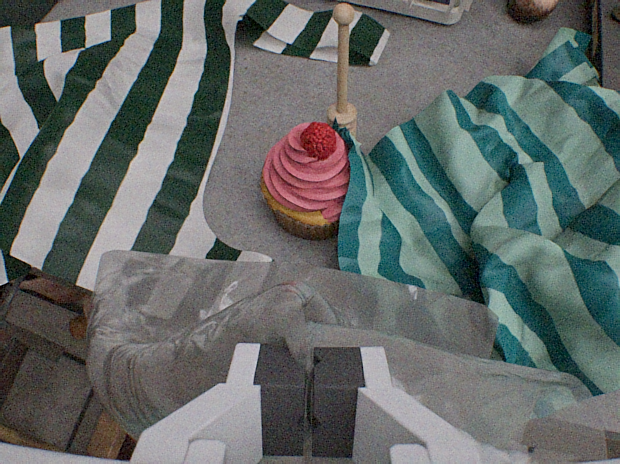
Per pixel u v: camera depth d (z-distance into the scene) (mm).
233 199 347
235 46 423
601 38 352
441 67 404
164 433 78
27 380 1149
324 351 106
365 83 396
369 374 99
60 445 1074
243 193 349
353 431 98
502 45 417
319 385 95
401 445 78
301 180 288
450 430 81
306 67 406
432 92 390
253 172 357
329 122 352
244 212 341
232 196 348
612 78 395
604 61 338
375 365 101
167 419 82
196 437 80
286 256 325
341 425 98
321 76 401
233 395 90
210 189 351
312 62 409
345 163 299
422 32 426
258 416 96
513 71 401
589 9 431
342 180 295
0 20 401
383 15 438
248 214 340
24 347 1171
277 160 296
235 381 95
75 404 1122
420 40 420
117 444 974
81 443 1077
